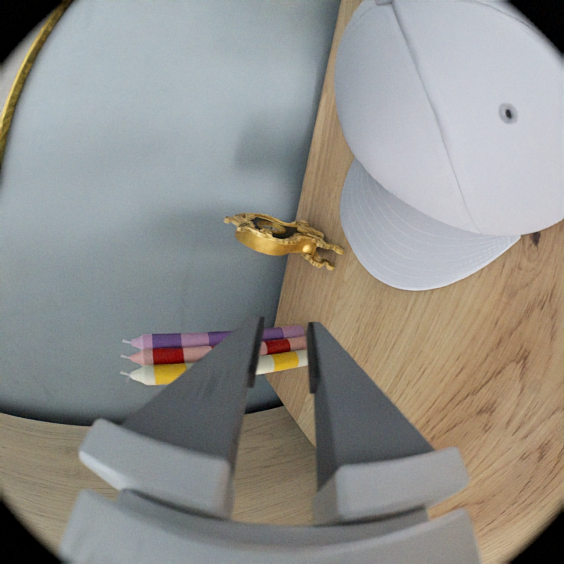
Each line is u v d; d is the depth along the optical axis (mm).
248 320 91
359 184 199
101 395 291
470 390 117
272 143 293
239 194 301
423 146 75
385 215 172
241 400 55
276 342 262
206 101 229
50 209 179
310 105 291
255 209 320
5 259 151
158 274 287
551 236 72
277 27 208
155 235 267
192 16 151
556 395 58
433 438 134
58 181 173
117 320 275
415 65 52
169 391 50
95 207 214
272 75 247
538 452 54
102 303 257
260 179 306
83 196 200
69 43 80
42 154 144
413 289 163
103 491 165
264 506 236
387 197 168
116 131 191
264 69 238
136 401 329
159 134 221
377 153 100
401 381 171
